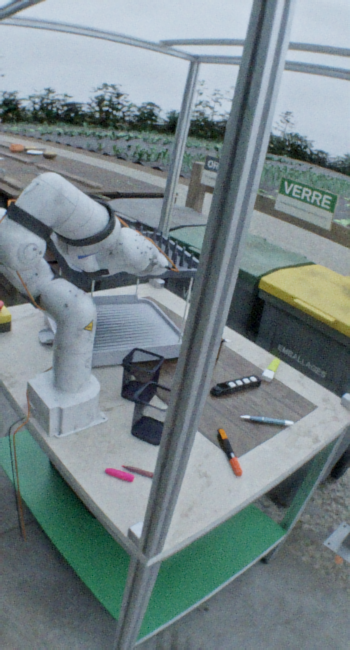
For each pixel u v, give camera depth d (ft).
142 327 4.180
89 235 2.322
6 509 4.722
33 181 2.035
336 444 3.760
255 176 1.245
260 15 1.014
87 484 2.450
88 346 2.685
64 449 2.670
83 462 2.606
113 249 2.613
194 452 2.890
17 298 7.027
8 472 4.371
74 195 2.131
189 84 4.274
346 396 3.703
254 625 3.882
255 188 1.270
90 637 3.464
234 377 3.830
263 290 5.069
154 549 2.017
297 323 4.839
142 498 2.440
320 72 3.157
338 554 4.906
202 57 4.077
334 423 3.455
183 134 4.579
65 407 2.673
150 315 4.428
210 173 7.886
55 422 2.714
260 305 5.555
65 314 2.532
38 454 4.736
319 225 6.504
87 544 3.789
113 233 2.422
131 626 2.606
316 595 4.306
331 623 3.923
